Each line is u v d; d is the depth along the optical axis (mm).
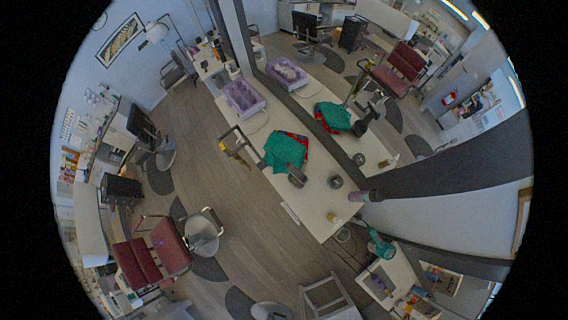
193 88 1913
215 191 1473
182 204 1419
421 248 364
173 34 1024
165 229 759
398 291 457
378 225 742
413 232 421
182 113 1771
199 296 1067
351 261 1270
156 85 1568
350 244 1327
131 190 1143
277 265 1273
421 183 265
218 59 889
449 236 213
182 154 1589
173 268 670
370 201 432
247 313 1043
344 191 638
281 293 1169
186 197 1444
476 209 106
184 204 1420
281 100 747
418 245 395
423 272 386
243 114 679
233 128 348
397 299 436
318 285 1087
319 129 617
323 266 1267
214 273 1199
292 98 622
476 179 95
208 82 903
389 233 654
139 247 548
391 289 469
